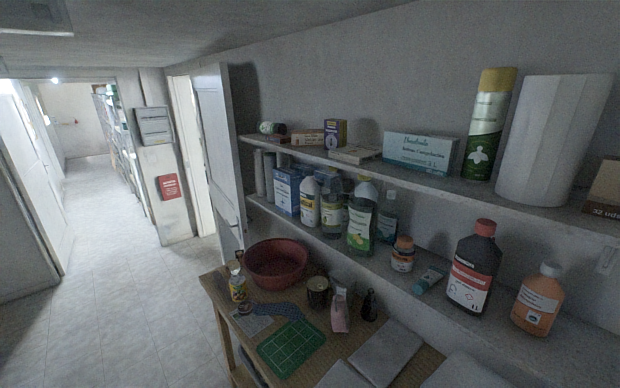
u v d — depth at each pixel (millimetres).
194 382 1799
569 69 553
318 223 1093
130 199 4816
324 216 972
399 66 831
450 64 721
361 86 959
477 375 761
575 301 647
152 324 2252
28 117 4229
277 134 1174
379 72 890
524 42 596
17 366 1942
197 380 1811
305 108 1226
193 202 3331
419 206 906
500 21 618
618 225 429
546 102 447
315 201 1044
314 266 1487
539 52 581
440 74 746
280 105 1370
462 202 558
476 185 606
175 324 2245
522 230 693
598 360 549
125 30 999
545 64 579
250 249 1453
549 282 562
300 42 1138
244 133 1764
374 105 938
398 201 967
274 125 1223
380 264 858
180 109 2922
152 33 1069
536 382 766
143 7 723
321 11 821
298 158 1371
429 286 737
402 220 975
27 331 2223
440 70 744
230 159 1516
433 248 908
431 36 738
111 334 2172
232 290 1238
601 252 589
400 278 794
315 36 1064
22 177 2490
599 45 514
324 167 1233
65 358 1989
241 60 1549
